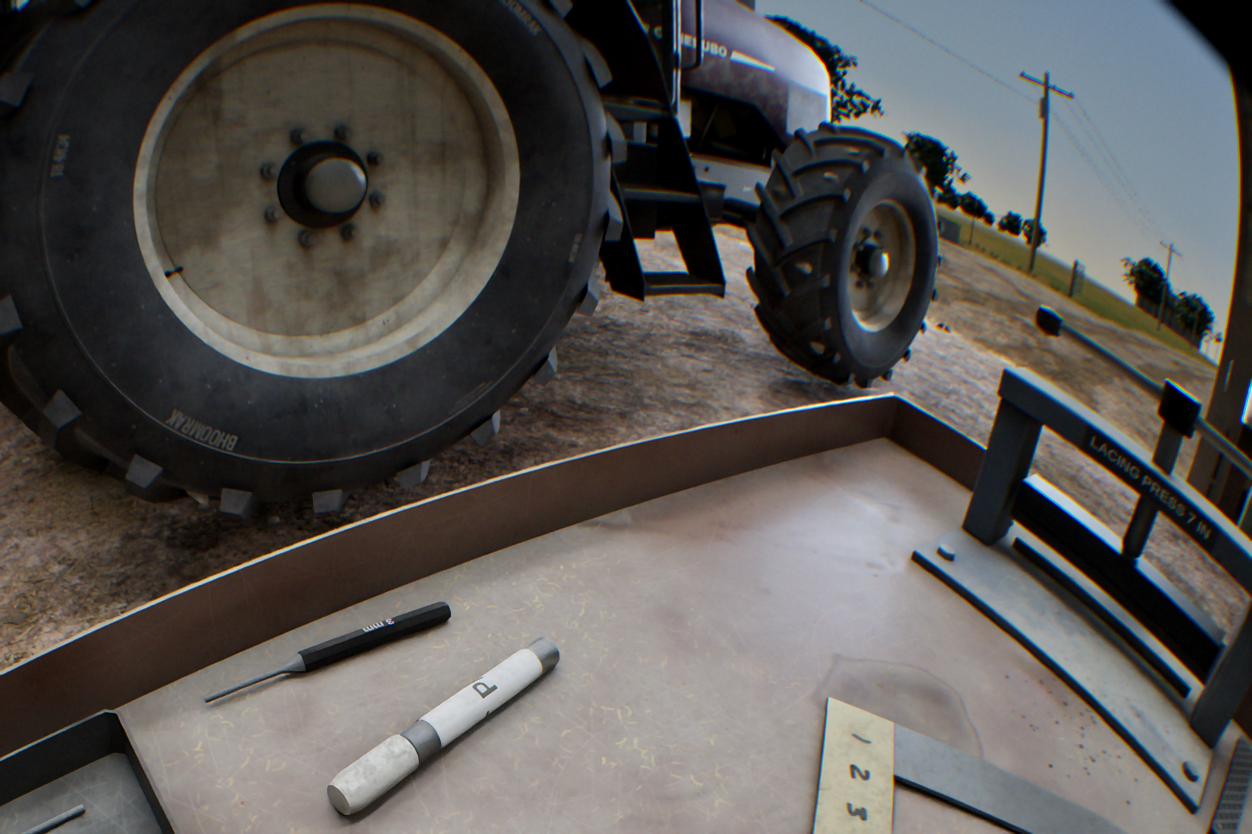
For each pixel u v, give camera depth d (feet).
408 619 1.294
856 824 1.021
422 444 5.992
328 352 5.465
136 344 4.267
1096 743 1.134
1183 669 1.261
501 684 1.169
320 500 5.868
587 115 4.305
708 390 8.688
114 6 2.461
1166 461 0.950
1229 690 0.984
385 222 4.911
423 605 1.369
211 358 4.726
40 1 2.264
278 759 1.157
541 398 8.286
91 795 1.115
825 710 1.187
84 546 6.644
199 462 5.122
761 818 1.057
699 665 1.256
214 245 4.449
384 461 5.930
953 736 1.147
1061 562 1.510
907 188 6.295
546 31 3.595
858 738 1.124
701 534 1.513
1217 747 1.126
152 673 1.241
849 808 1.039
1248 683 0.923
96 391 4.351
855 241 7.203
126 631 1.163
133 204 3.692
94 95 2.887
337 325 5.396
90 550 6.579
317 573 1.289
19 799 1.118
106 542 6.648
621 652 1.278
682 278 6.792
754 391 8.800
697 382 8.859
